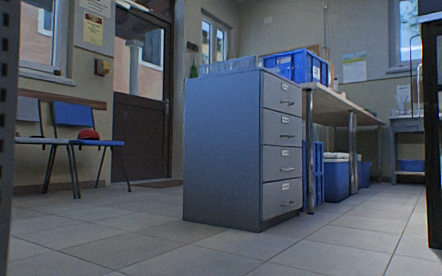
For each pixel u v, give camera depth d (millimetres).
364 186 3303
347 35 4493
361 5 4409
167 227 1480
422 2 1236
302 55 1912
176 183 3558
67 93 2952
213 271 935
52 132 2827
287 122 1624
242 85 1470
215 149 1537
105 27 3312
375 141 4208
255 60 1463
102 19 3283
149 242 1234
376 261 1037
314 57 2028
